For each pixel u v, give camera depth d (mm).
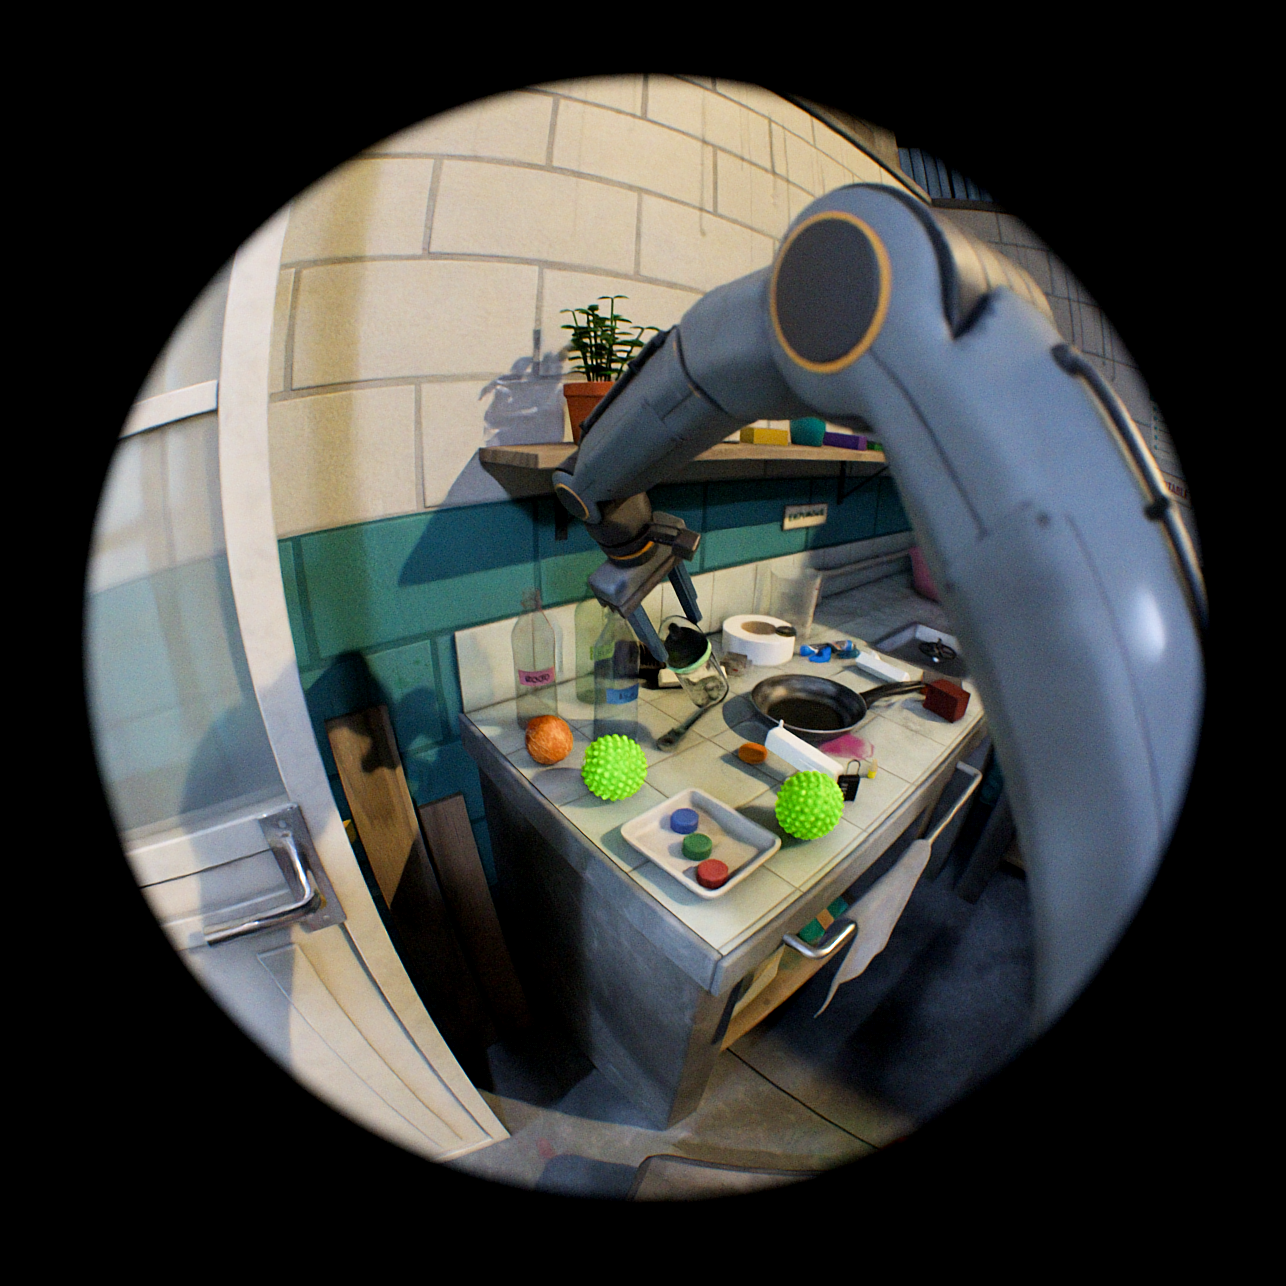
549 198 708
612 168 744
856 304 153
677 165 816
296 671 366
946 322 136
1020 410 122
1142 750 94
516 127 601
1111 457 107
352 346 627
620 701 817
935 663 1284
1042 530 117
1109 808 100
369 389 671
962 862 1664
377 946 481
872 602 1568
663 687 1058
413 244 615
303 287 539
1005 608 132
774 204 1001
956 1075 893
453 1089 637
